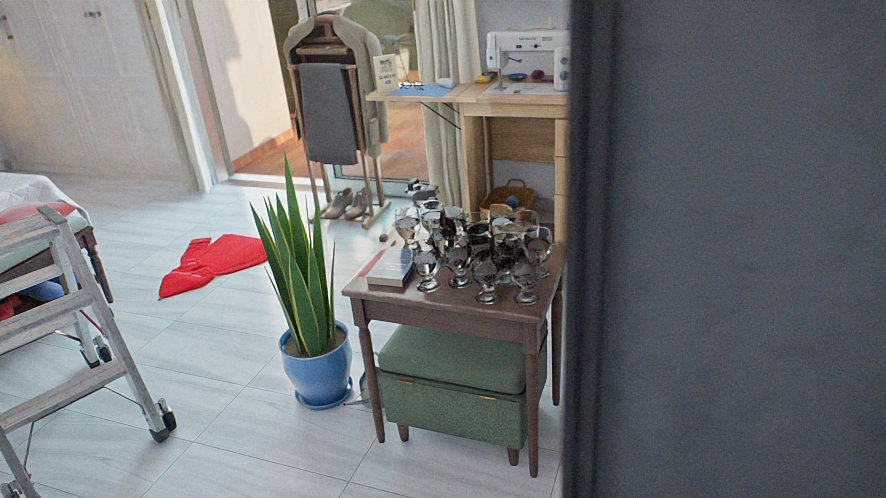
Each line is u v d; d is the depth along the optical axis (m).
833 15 0.514
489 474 1.953
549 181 3.513
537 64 3.241
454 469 1.981
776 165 0.582
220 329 2.785
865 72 0.523
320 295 2.105
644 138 0.604
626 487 0.813
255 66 4.730
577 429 0.748
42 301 2.814
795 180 0.582
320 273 2.175
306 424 2.213
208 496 1.964
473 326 1.741
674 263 0.649
